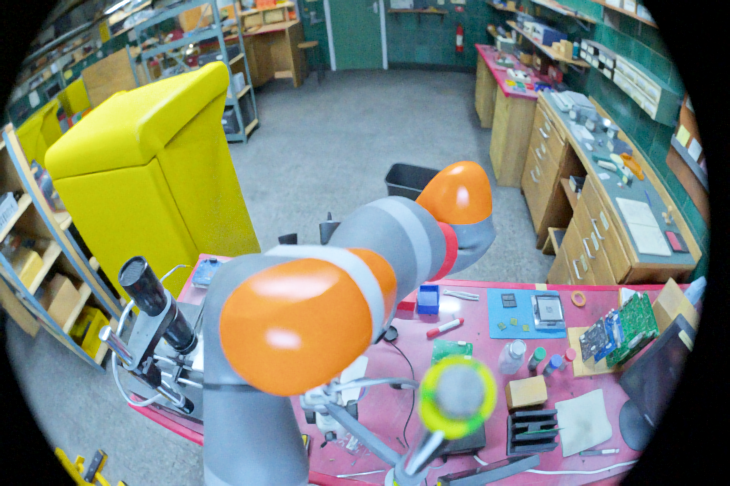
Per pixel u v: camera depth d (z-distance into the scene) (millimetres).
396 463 410
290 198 2661
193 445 1302
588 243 1211
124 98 1220
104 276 1875
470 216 522
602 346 610
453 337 823
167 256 1216
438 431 163
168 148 1038
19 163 943
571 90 1928
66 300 1355
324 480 590
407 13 4178
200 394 663
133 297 495
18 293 1460
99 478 1017
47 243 1329
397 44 4551
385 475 588
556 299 823
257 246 1903
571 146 1481
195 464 1225
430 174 2139
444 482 442
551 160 1705
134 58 2816
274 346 252
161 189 1001
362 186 2678
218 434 293
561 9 1570
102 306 1757
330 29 4567
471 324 842
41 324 1718
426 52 4535
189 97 1106
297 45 4412
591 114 1567
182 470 1191
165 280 1343
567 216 1780
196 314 794
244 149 3375
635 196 1037
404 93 4048
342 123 3539
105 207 1092
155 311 540
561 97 1705
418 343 825
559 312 791
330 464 618
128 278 495
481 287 924
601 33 1396
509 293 883
